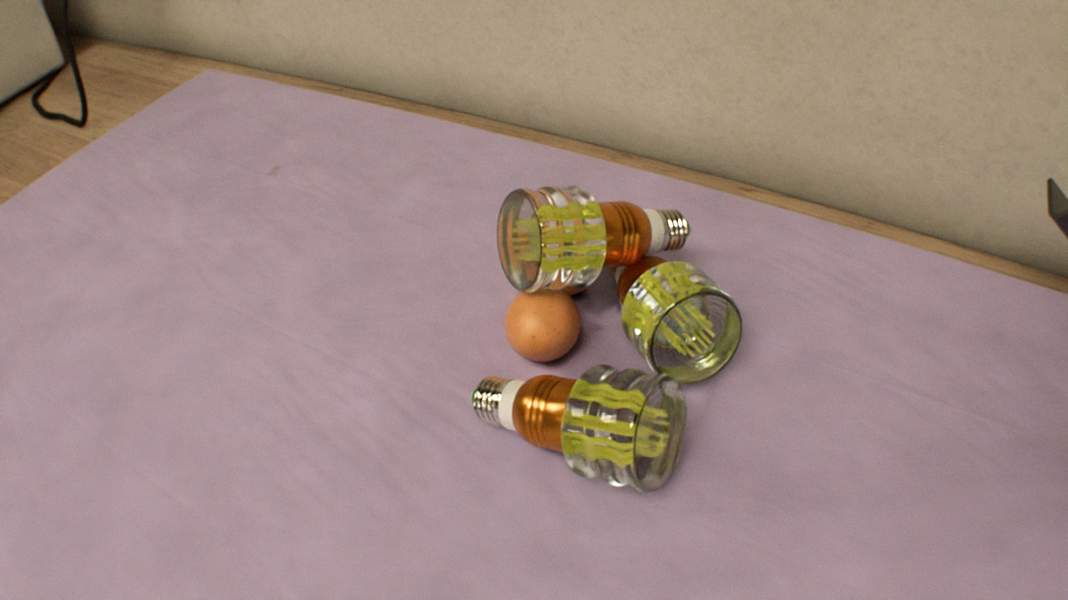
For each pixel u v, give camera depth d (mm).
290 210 662
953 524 399
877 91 532
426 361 521
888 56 512
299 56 838
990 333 493
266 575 414
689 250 578
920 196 560
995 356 479
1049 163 490
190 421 499
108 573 418
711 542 408
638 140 670
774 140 601
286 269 604
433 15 705
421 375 512
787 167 608
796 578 388
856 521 408
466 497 442
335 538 429
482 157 691
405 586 405
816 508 416
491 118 745
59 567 422
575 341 499
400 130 739
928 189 553
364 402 500
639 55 619
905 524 402
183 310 581
